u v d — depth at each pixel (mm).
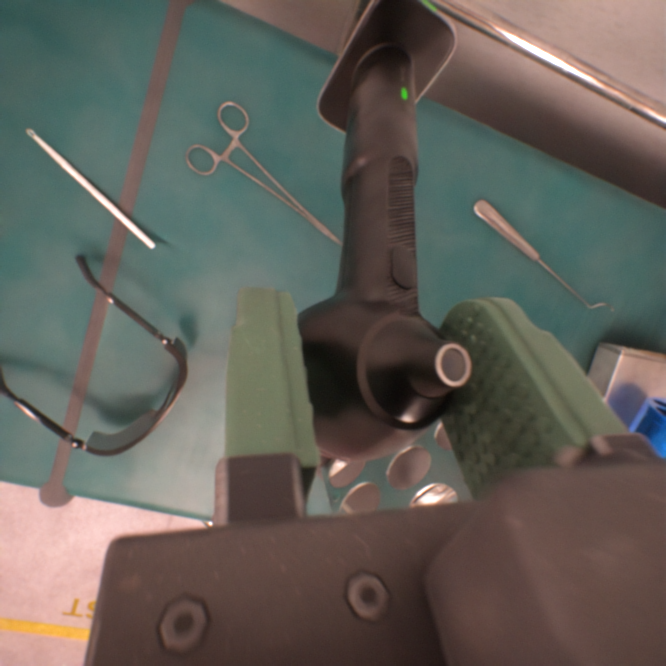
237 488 56
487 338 100
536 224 506
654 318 563
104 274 448
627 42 481
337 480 528
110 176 428
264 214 458
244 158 442
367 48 199
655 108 408
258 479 57
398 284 119
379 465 457
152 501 521
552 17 485
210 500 533
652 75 522
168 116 422
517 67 613
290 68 427
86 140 417
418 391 94
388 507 406
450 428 117
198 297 470
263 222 460
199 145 430
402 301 117
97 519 1176
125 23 398
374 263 124
